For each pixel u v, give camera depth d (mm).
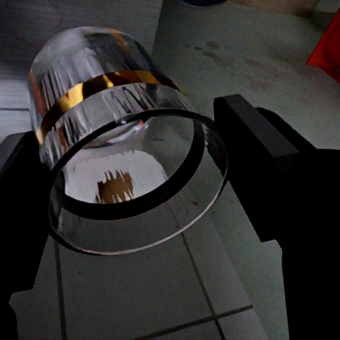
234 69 812
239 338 308
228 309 327
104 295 304
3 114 426
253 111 71
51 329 271
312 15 1502
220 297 335
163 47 795
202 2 902
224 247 384
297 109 738
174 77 691
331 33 924
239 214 439
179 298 322
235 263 378
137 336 285
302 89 836
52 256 319
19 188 66
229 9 1240
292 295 51
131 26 405
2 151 71
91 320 285
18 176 67
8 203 60
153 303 311
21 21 360
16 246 60
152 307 308
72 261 320
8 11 348
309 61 980
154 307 308
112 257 335
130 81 65
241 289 348
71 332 274
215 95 680
